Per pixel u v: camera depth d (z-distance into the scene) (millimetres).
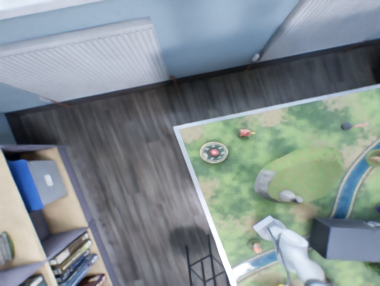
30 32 603
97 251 1262
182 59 1006
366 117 494
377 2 799
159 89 1359
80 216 1243
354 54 1398
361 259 428
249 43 984
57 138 1346
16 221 866
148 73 1026
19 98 1065
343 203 500
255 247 474
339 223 487
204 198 487
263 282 501
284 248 381
